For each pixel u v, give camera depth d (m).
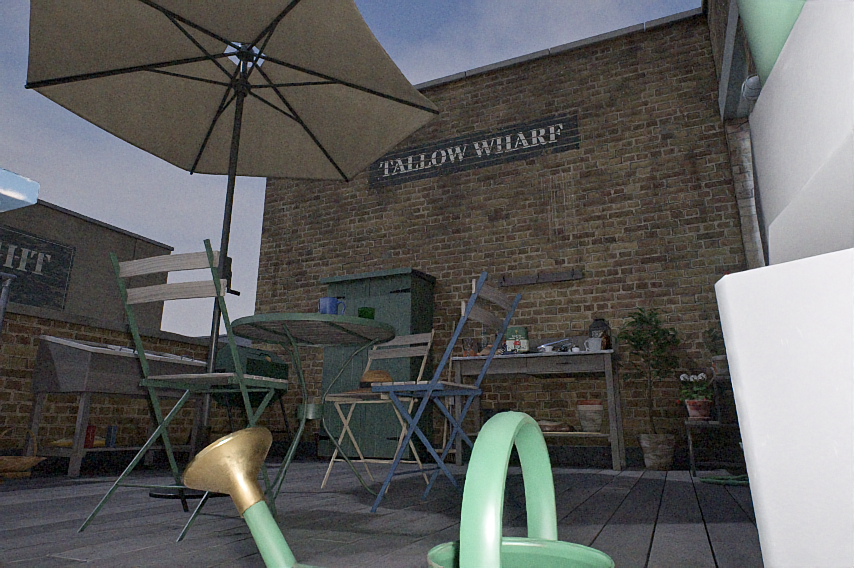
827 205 0.110
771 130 0.115
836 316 0.137
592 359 4.090
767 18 0.138
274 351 6.020
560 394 4.650
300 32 2.712
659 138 4.843
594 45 5.328
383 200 5.914
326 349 5.123
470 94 5.786
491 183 5.422
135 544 1.400
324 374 5.064
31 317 3.749
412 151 5.910
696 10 4.945
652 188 4.759
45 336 3.641
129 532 1.557
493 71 5.734
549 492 0.448
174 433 4.718
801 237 0.128
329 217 6.163
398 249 5.682
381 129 3.376
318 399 5.630
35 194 0.441
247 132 3.595
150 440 1.813
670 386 4.319
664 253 4.587
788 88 0.105
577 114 5.224
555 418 4.620
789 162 0.107
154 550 1.333
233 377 1.681
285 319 2.075
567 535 1.536
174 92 3.214
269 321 2.176
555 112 5.325
